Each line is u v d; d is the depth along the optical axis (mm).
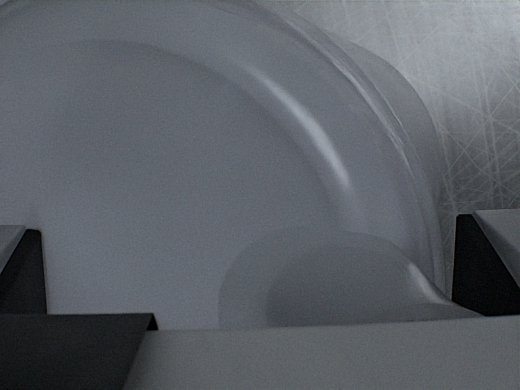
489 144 193
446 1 191
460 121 194
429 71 195
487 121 193
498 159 193
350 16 198
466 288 98
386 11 195
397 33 195
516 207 194
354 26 198
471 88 193
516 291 83
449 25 192
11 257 94
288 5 201
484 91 192
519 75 190
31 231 101
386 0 195
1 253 92
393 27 195
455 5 191
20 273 91
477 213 101
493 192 195
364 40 197
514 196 194
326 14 199
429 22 193
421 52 195
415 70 195
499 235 91
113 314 51
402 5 194
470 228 98
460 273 101
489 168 194
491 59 191
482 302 91
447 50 193
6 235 97
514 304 80
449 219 198
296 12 201
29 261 96
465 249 98
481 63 191
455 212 198
